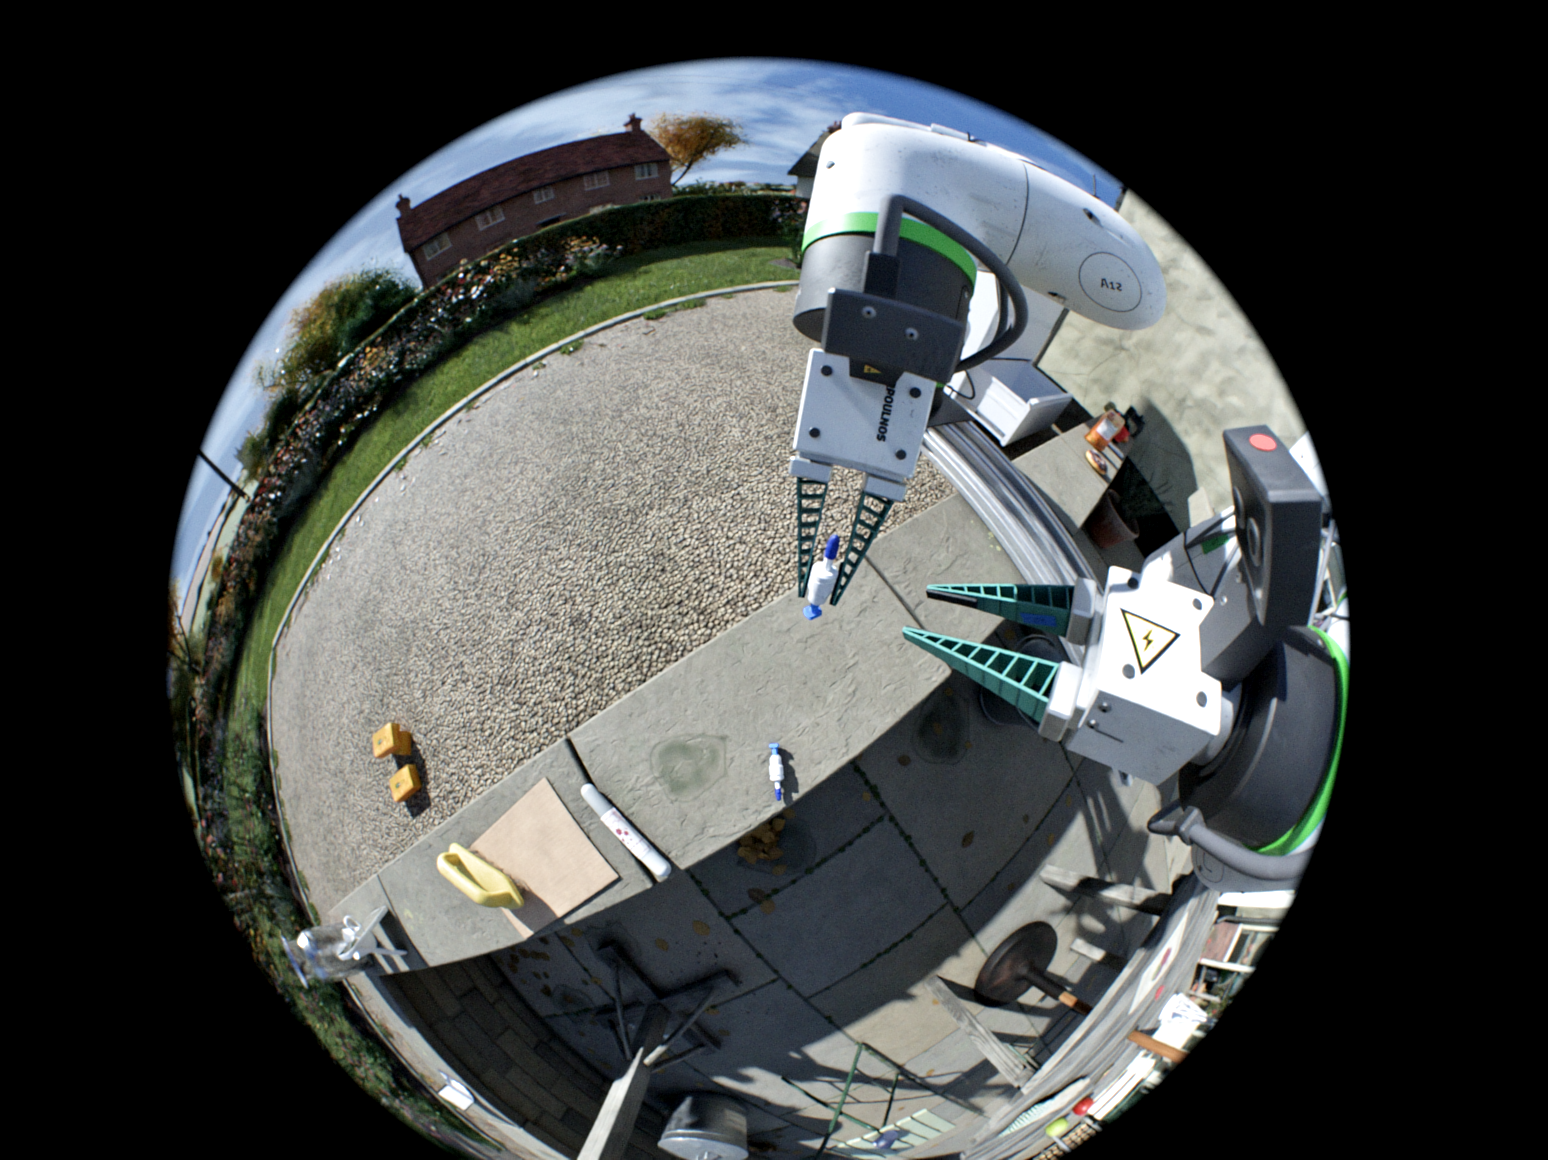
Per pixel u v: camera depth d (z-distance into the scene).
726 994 0.728
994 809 0.912
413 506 1.149
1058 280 0.053
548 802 0.402
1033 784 0.931
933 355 0.066
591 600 0.987
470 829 0.380
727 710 0.453
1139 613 0.075
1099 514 1.153
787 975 0.757
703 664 0.470
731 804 0.418
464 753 0.834
